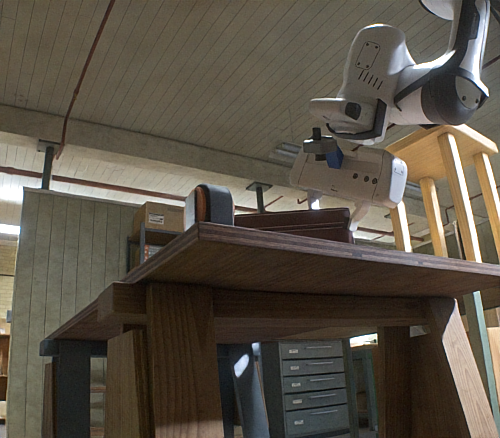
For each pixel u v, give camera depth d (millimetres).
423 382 846
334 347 4612
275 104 4471
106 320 562
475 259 1080
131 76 3899
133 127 4690
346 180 660
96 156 4607
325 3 3221
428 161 1366
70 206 4214
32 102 4101
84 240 4187
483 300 1208
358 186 642
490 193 1273
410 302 767
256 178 5452
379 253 519
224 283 564
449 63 606
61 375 1049
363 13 3327
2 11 3011
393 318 734
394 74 650
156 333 495
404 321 787
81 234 4190
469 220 1115
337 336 1849
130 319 560
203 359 508
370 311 711
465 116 626
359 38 661
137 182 5949
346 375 1908
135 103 4290
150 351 487
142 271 519
